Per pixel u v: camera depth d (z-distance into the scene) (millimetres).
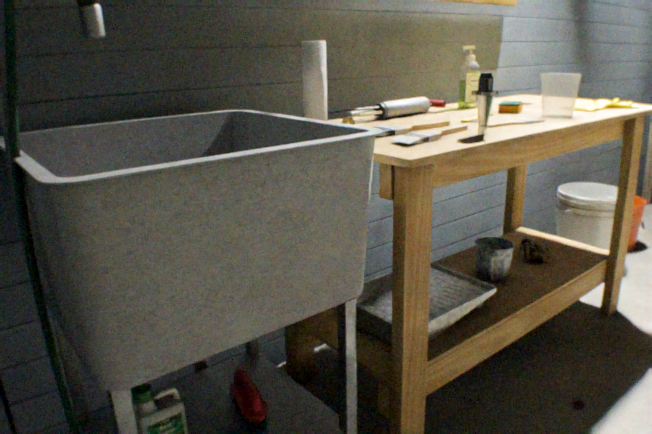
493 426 1443
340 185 963
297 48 1548
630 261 2496
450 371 1429
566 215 2354
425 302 1228
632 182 1872
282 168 870
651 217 3113
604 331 1896
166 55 1312
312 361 1687
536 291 1721
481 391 1597
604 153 2992
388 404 1286
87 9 855
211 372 1434
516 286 1761
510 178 2228
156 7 1271
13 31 781
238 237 851
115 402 816
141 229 744
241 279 877
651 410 1448
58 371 953
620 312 2024
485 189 2306
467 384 1633
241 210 841
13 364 1225
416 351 1247
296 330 1565
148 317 787
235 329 897
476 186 2259
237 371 1295
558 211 2390
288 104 1569
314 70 1338
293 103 1580
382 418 1493
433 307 1590
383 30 1743
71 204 681
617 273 1962
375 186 1874
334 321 1565
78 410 1212
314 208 937
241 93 1464
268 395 1333
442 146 1150
